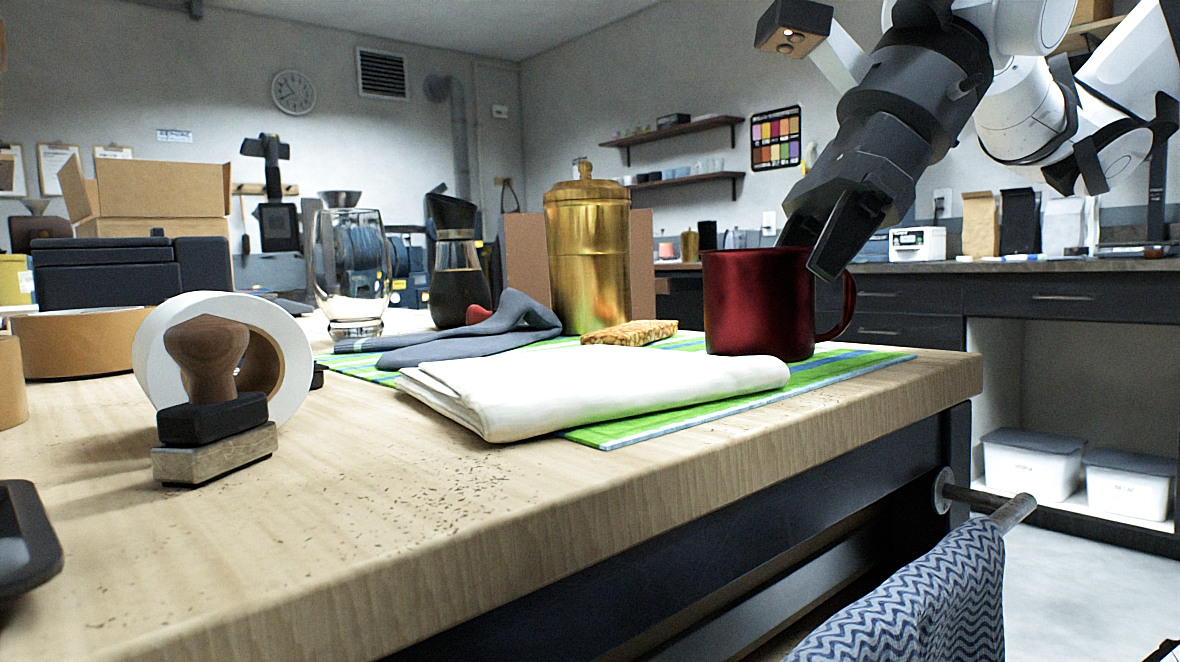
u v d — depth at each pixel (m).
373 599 0.188
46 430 0.367
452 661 0.212
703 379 0.348
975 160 2.721
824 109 3.190
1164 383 2.335
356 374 0.496
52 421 0.390
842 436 0.356
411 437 0.319
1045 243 2.360
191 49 3.603
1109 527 2.072
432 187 4.565
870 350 0.503
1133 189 2.352
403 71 4.383
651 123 4.031
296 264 4.012
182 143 3.598
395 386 0.444
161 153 3.538
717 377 0.352
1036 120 0.603
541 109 4.817
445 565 0.203
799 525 0.342
